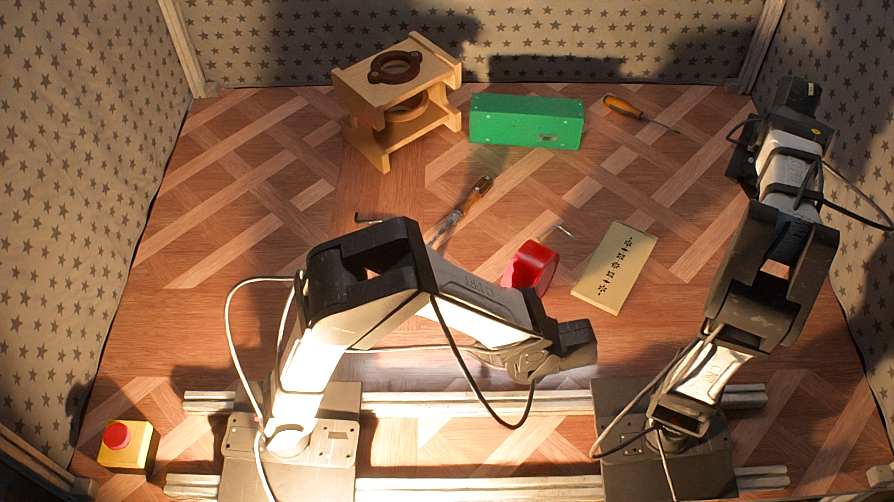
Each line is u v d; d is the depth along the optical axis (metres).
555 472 0.934
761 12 1.317
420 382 1.023
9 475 1.790
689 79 1.468
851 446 0.945
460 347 0.752
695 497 0.871
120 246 1.126
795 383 1.014
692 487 0.880
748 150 0.907
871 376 1.002
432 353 1.054
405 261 0.651
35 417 0.849
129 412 0.985
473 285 0.688
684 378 0.769
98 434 0.961
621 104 1.383
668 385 0.755
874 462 0.927
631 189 1.271
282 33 1.355
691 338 1.068
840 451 0.941
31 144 0.851
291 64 1.422
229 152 1.339
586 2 1.304
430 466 0.940
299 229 1.211
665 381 0.760
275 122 1.394
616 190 1.269
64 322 0.941
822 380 1.016
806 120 0.756
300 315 0.654
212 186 1.280
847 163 1.074
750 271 0.588
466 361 1.045
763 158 0.721
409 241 0.629
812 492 0.904
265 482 0.866
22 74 0.827
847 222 1.084
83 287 0.998
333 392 0.972
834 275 1.122
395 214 1.233
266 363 1.042
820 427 0.966
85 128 0.998
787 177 0.636
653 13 1.331
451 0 1.302
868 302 1.019
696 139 1.361
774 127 0.717
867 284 1.026
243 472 0.895
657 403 0.857
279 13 1.315
